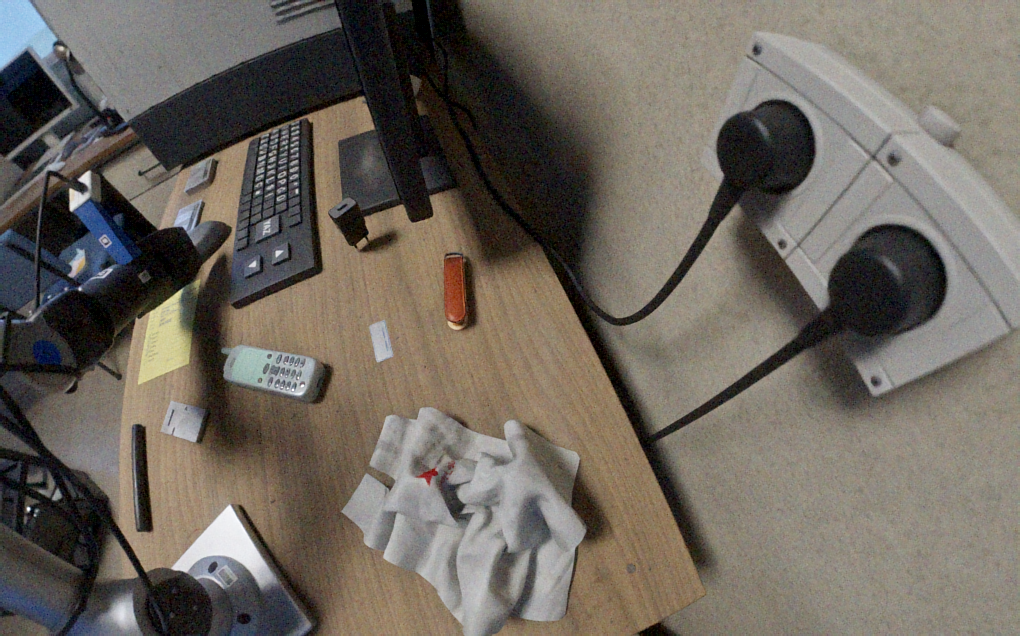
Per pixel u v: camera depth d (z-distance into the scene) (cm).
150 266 30.8
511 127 58.0
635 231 34.4
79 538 77.8
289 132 54.5
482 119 74.4
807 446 20.9
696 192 24.1
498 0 40.6
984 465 9.3
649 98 24.2
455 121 55.2
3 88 51.0
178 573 18.6
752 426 26.4
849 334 11.6
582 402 35.4
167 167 52.8
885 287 8.0
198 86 44.3
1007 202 6.7
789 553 24.6
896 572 14.4
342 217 36.9
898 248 7.9
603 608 27.3
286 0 39.9
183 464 31.5
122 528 27.6
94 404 110.9
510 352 37.6
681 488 42.5
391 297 40.5
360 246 43.9
